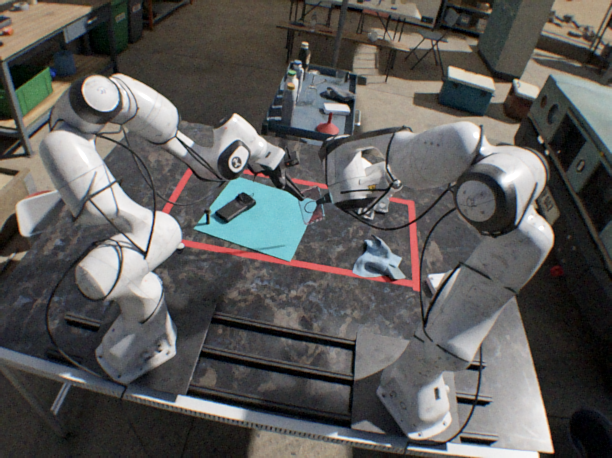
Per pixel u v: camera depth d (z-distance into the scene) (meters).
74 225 1.380
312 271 1.372
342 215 1.601
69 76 3.608
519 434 1.027
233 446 1.735
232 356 1.088
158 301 0.946
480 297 0.720
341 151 0.933
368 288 1.349
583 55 7.519
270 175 1.194
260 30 5.749
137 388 1.007
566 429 1.757
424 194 1.777
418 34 6.750
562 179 2.358
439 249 1.531
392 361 1.130
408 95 4.714
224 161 1.048
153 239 0.850
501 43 5.475
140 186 1.574
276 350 1.141
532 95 4.498
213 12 6.168
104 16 3.578
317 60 5.135
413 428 0.981
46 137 0.744
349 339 1.174
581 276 1.847
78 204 0.769
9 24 2.845
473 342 0.751
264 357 1.099
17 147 3.082
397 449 1.003
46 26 2.868
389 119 4.183
